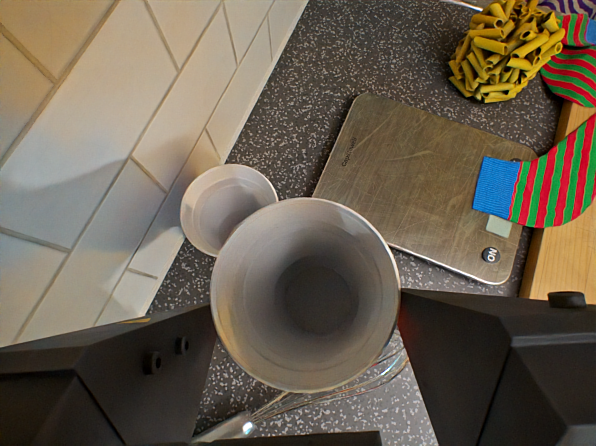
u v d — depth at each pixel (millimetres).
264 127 419
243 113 414
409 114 403
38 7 149
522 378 59
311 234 183
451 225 367
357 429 331
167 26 230
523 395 59
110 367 75
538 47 357
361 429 331
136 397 84
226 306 153
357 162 387
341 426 332
